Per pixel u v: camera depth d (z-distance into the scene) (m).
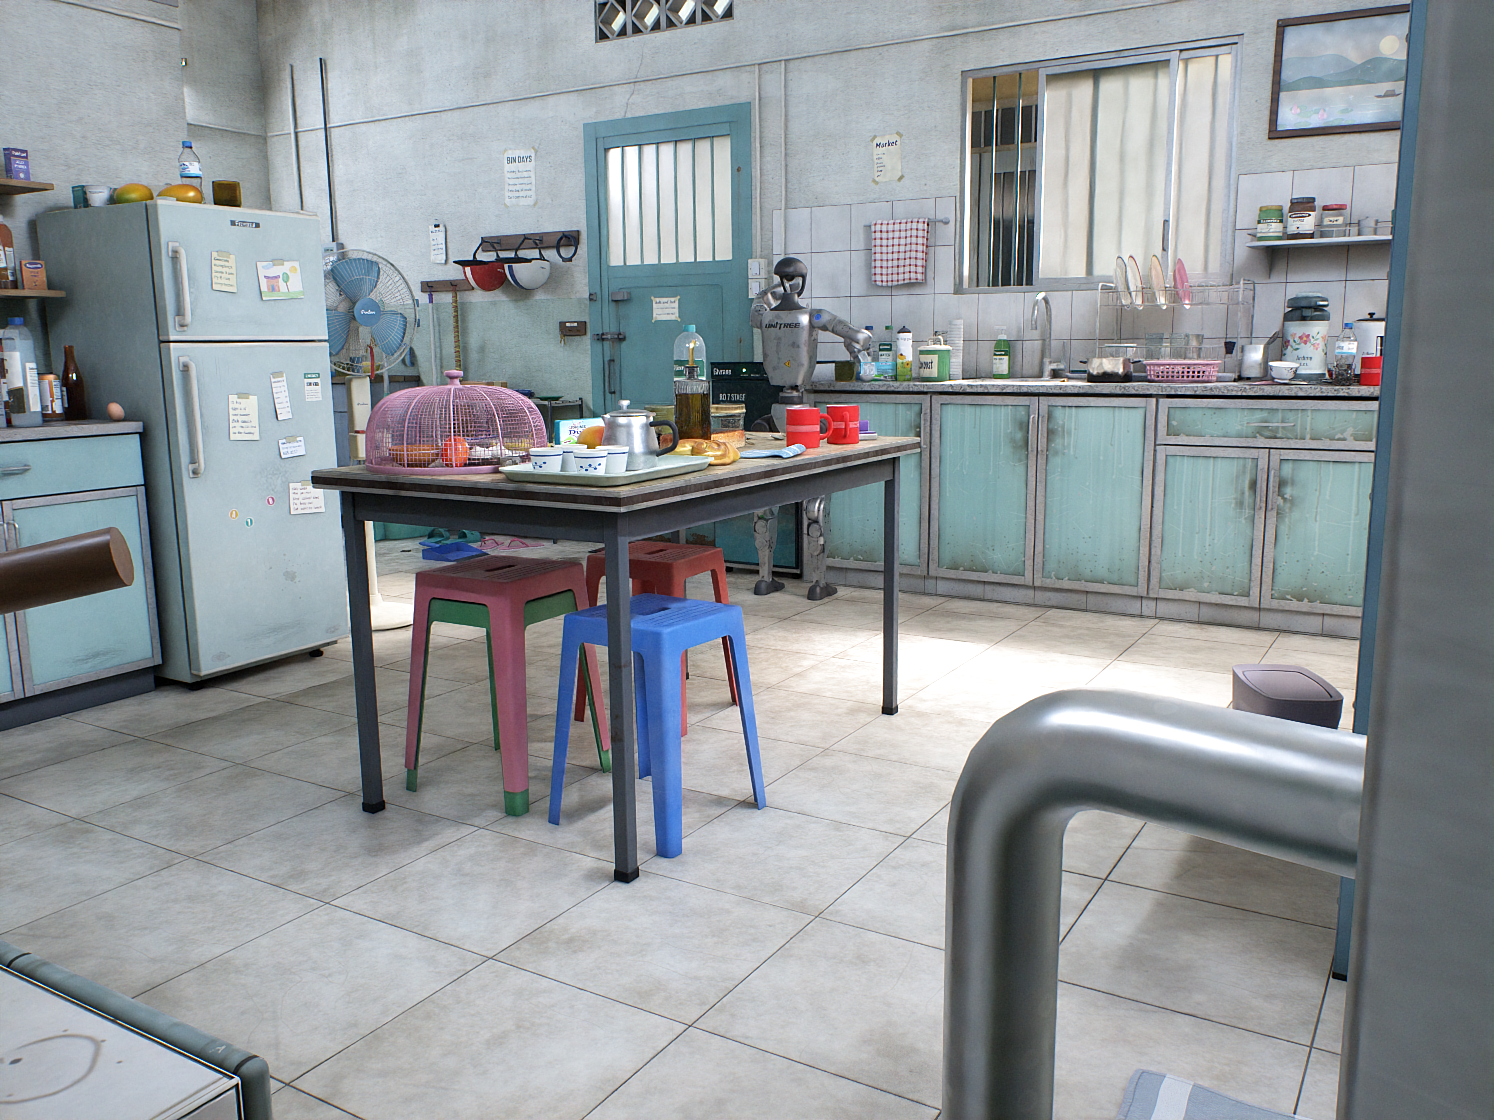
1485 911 0.066
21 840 2.499
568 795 2.716
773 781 2.791
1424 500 0.065
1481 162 0.061
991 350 5.091
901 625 4.309
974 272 7.846
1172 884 2.240
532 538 6.343
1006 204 7.663
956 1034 0.126
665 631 2.351
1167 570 4.296
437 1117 1.586
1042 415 4.418
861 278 5.347
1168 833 2.472
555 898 2.211
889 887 2.240
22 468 3.124
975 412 4.574
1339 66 4.274
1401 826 0.068
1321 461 3.983
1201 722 0.107
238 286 3.494
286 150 7.128
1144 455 4.270
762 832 2.499
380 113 6.694
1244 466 4.108
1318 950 1.993
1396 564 0.067
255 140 7.142
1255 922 2.091
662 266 5.892
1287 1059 1.694
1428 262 0.064
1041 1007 0.124
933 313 5.200
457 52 6.343
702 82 5.616
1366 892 0.070
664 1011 1.833
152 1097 0.555
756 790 2.608
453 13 6.317
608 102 5.903
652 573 3.100
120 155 3.819
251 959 2.002
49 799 2.726
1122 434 4.303
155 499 3.477
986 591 4.680
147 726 3.246
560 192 6.139
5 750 3.063
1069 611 4.503
